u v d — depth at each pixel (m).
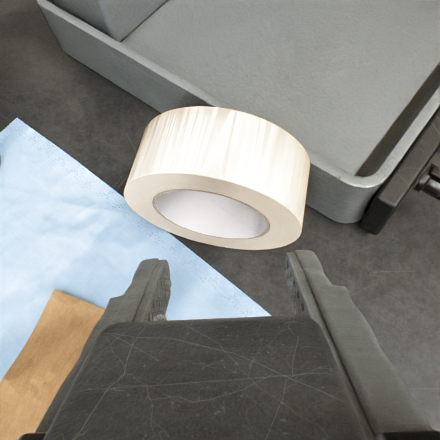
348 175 0.287
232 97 0.362
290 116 0.346
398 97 0.342
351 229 0.341
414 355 0.293
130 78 0.399
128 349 0.055
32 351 0.319
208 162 0.246
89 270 0.350
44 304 0.341
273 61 0.376
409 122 0.329
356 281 0.321
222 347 0.054
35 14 0.513
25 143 0.420
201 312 0.323
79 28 0.391
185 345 0.055
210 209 0.338
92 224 0.369
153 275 0.158
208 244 0.349
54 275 0.351
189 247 0.350
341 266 0.328
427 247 0.327
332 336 0.109
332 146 0.328
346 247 0.335
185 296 0.330
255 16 0.405
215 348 0.054
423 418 0.081
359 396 0.087
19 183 0.399
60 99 0.444
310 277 0.144
